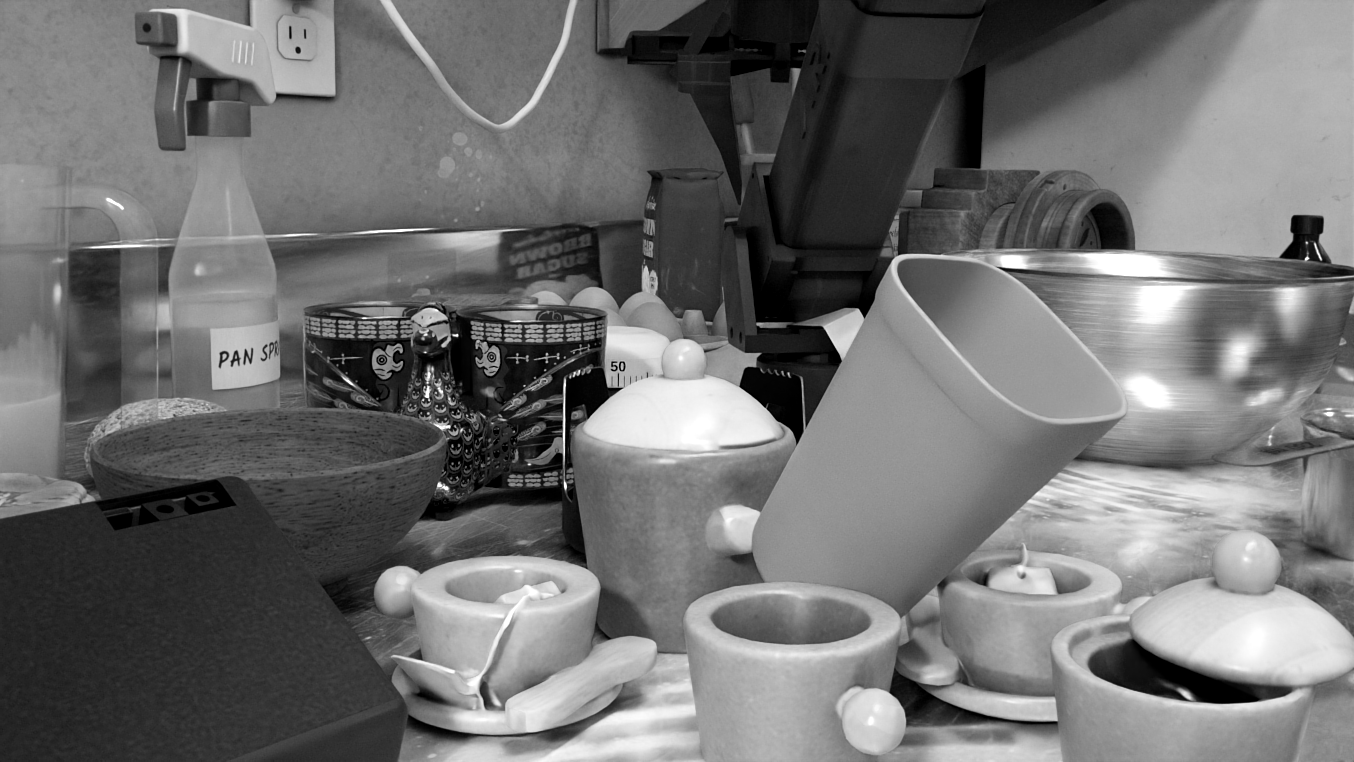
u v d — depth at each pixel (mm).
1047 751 370
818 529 377
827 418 374
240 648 322
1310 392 714
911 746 372
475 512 607
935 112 578
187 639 317
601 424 436
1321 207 1611
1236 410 688
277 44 939
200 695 306
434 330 581
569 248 1154
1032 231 1174
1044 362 389
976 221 1231
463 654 370
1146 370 675
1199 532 597
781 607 376
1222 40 1654
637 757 362
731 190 1426
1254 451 516
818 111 580
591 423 442
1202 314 662
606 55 1238
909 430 351
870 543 368
